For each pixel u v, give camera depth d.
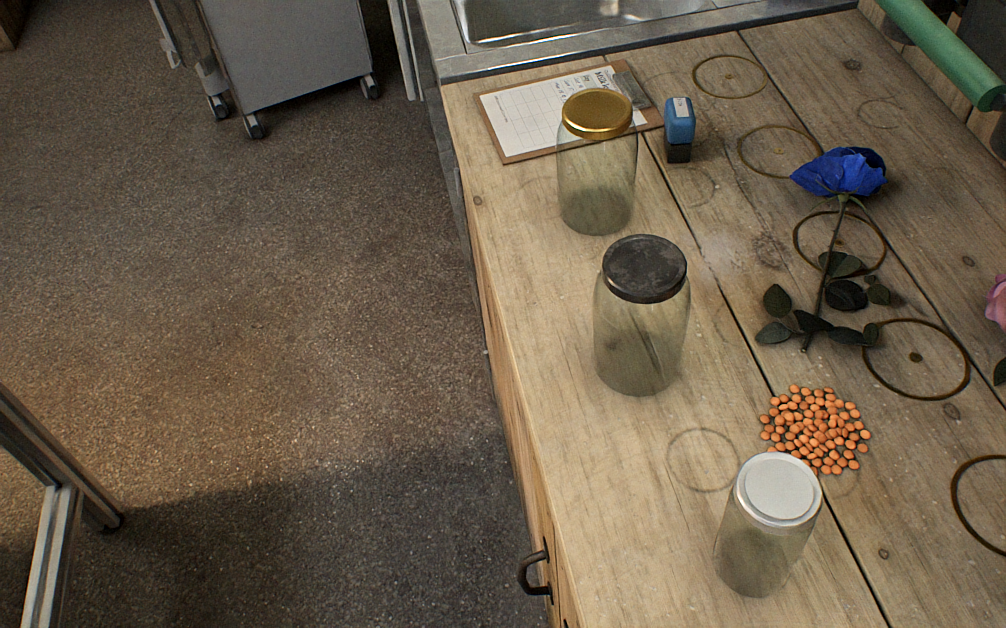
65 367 2.029
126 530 1.739
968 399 0.786
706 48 1.174
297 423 1.879
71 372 2.018
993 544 0.696
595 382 0.827
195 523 1.738
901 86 1.091
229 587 1.644
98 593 1.655
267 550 1.689
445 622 1.572
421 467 1.786
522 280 0.920
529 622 1.561
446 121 2.287
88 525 1.752
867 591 0.679
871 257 0.906
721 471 0.756
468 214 1.297
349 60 2.520
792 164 1.009
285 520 1.728
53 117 2.697
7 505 1.796
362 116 2.587
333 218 2.301
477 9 1.509
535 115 1.097
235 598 1.629
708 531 0.720
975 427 0.766
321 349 2.009
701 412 0.797
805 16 1.227
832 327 0.837
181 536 1.721
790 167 1.006
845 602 0.674
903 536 0.706
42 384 2.000
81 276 2.224
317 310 2.090
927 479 0.737
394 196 2.341
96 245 2.297
